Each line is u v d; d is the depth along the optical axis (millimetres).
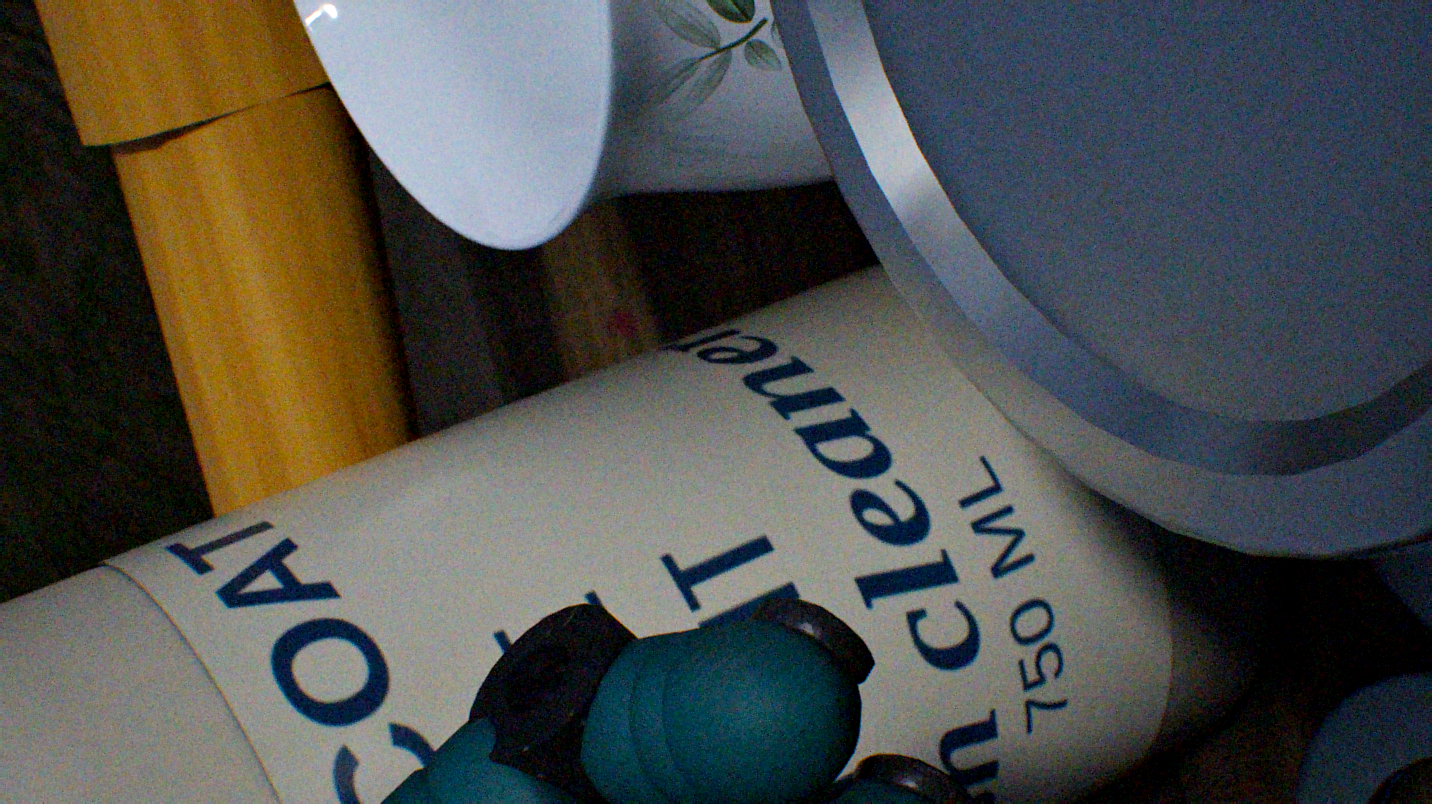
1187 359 178
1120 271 181
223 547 287
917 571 298
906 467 303
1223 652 326
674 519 292
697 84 275
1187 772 370
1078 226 183
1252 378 172
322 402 408
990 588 302
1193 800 372
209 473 419
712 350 319
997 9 182
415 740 270
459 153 319
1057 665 308
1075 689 311
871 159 198
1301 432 169
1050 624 306
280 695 268
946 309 196
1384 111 153
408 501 292
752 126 286
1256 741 353
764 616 149
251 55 395
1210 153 168
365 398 412
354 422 411
